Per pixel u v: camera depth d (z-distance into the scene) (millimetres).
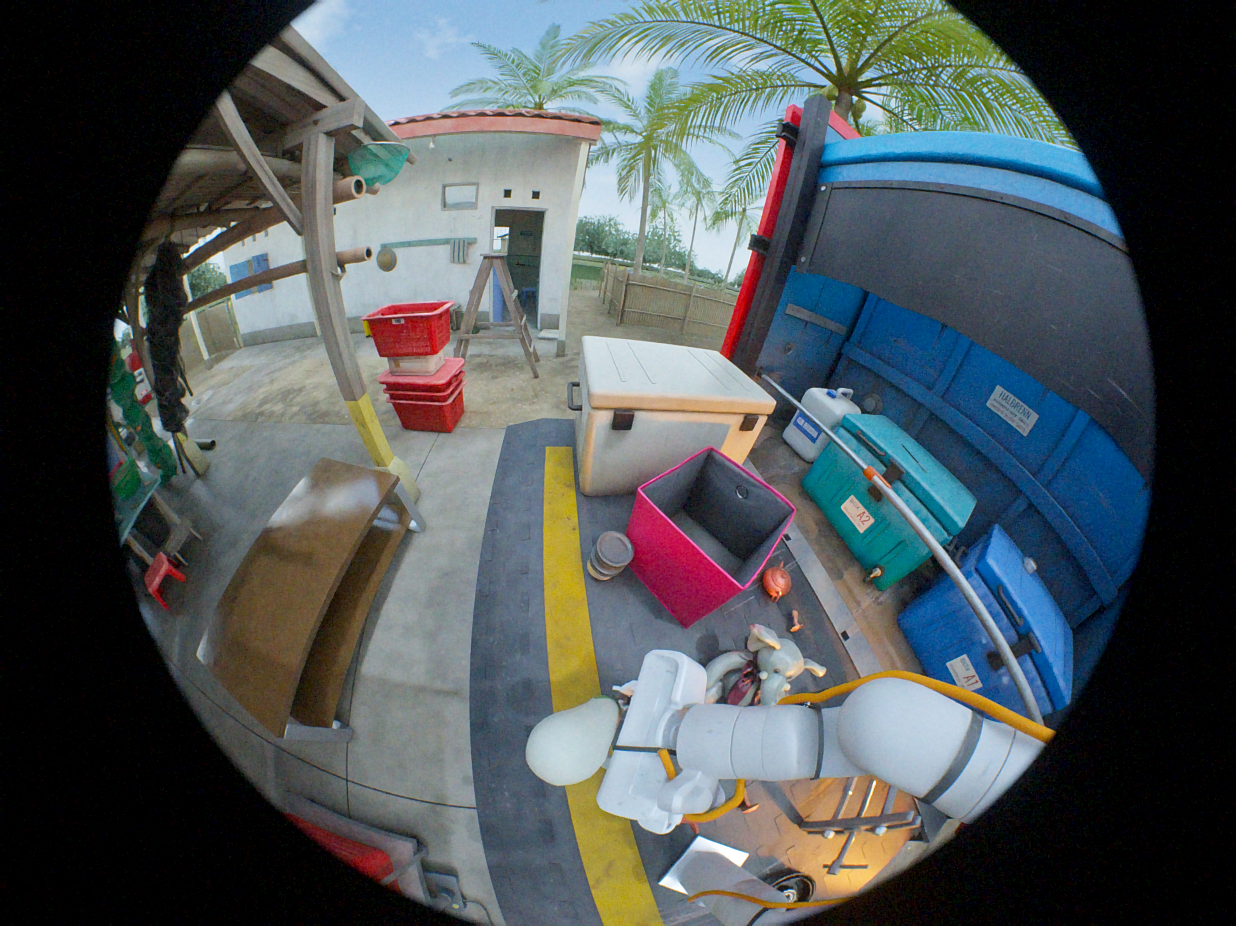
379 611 781
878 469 686
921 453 694
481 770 209
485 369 2885
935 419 771
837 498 836
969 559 393
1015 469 395
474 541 1261
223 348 1800
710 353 1012
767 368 1258
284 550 491
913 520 499
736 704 332
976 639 232
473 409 2223
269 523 519
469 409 2212
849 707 87
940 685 58
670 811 75
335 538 648
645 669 247
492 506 748
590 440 681
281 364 2086
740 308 1149
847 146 503
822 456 924
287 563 465
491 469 1715
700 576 431
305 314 2692
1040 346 162
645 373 718
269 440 1176
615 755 153
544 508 736
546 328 4336
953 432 685
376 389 2153
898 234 462
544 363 3266
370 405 952
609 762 151
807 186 701
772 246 917
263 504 806
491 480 1638
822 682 392
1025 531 315
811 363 1303
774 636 356
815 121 523
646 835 137
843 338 1243
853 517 761
